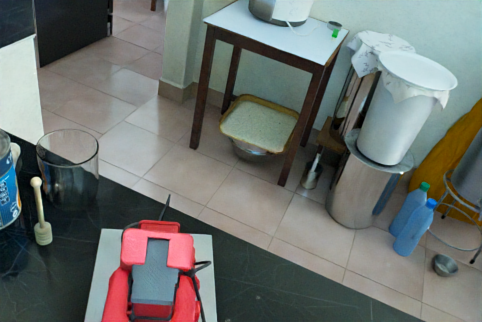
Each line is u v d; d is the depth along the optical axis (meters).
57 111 2.097
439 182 1.977
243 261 0.609
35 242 0.565
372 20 1.868
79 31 2.531
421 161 2.124
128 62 2.616
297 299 0.576
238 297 0.561
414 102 1.465
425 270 1.744
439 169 1.953
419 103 1.466
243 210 1.814
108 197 0.654
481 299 1.678
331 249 1.736
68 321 0.491
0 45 0.908
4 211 0.560
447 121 1.971
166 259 0.306
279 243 1.708
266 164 2.090
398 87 1.451
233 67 2.175
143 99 2.327
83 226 0.602
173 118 2.242
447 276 1.728
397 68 1.495
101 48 2.692
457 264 1.806
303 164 2.148
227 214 1.777
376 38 1.800
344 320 0.564
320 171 2.001
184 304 0.291
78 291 0.523
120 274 0.301
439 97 1.440
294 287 0.591
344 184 1.753
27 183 0.643
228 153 2.100
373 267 1.703
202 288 0.551
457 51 1.800
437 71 1.552
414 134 1.575
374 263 1.721
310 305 0.573
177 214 0.654
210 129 2.229
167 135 2.118
